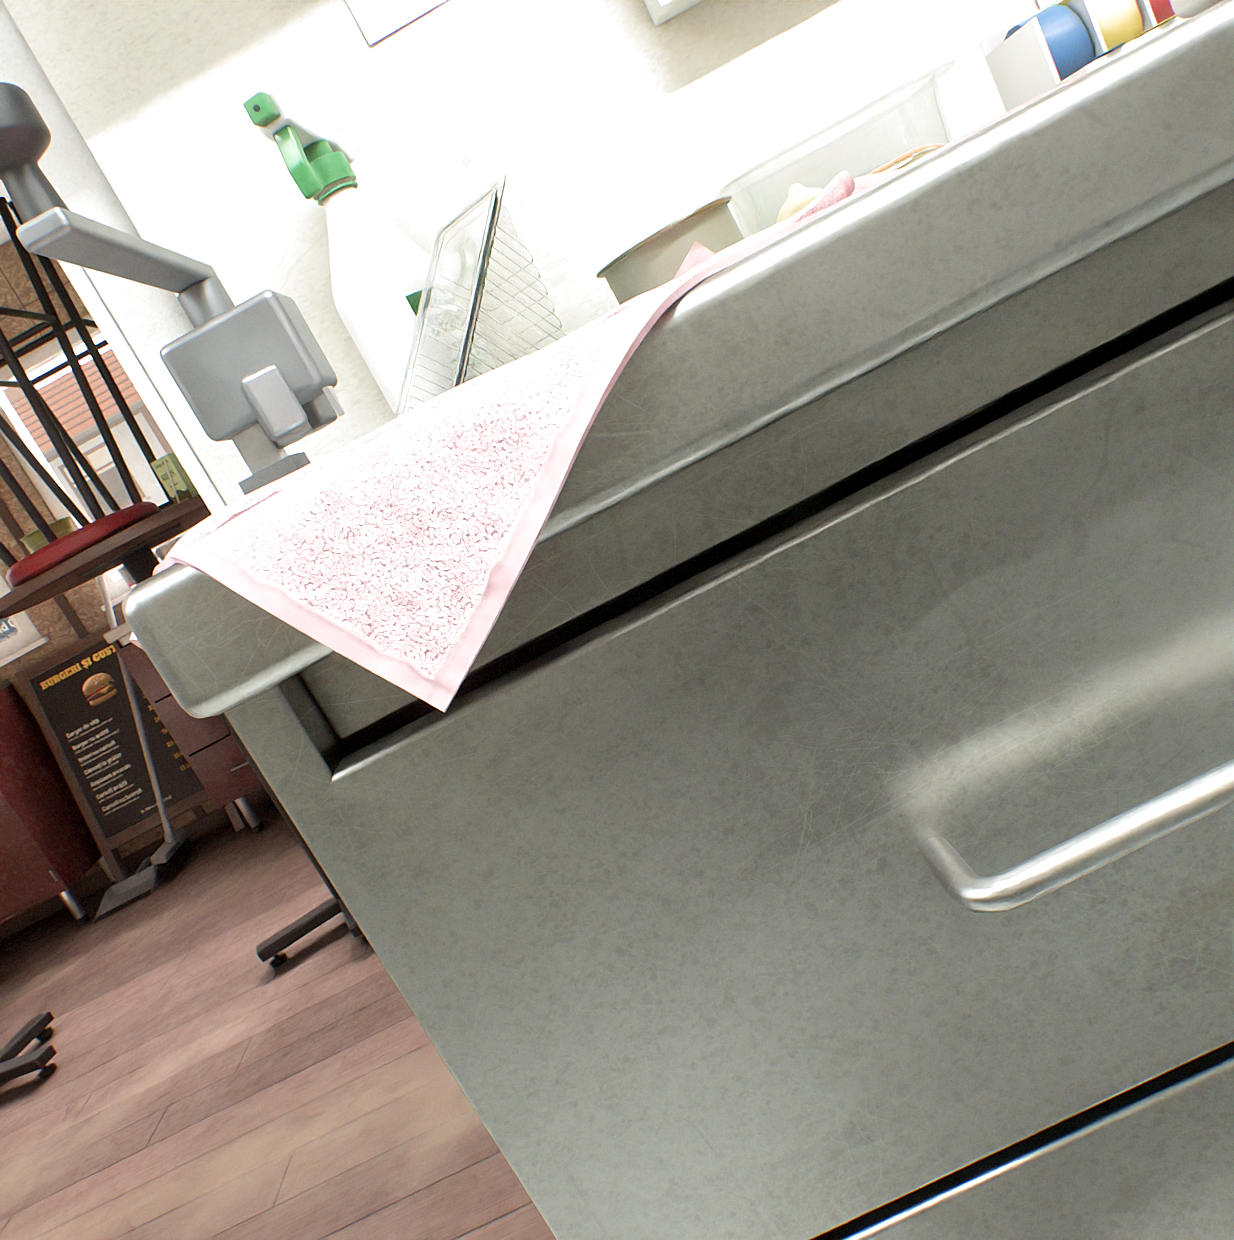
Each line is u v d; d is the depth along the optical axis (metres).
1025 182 0.255
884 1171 0.340
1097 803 0.316
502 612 0.318
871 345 0.262
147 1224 1.757
